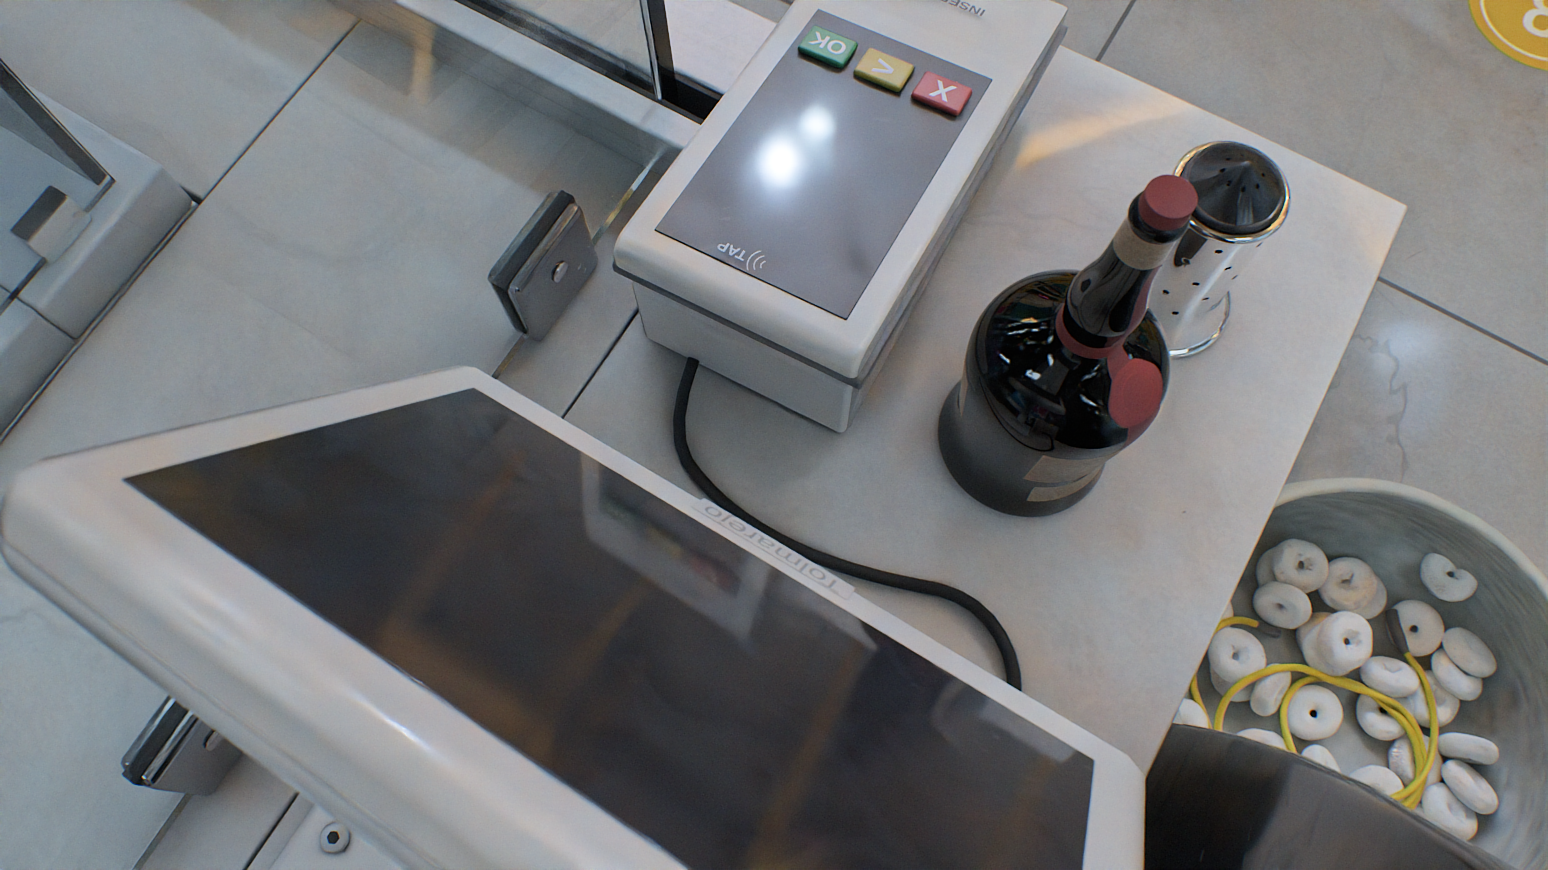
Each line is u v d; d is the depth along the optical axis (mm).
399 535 192
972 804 193
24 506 166
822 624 229
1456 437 1272
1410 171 1397
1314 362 433
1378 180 1395
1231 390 430
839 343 360
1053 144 473
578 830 148
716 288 370
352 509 193
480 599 185
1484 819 1099
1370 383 1301
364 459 211
